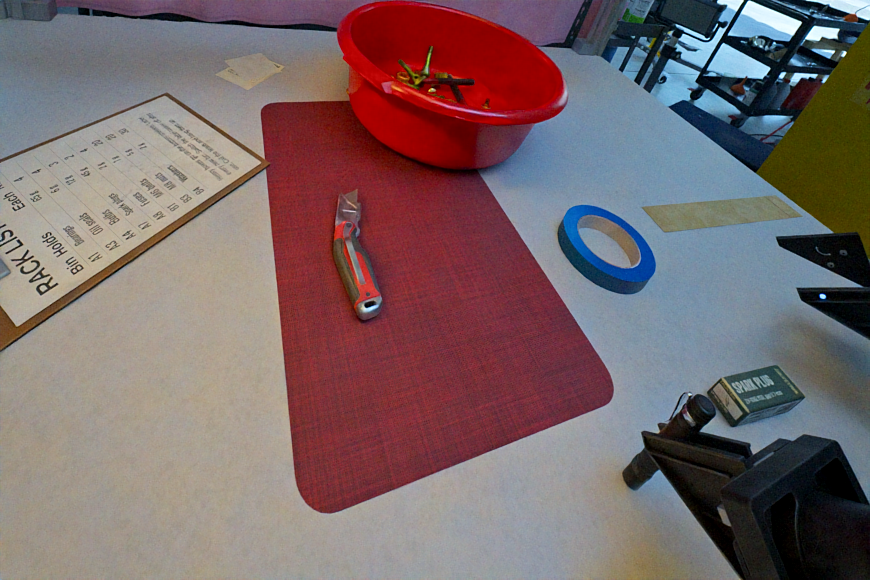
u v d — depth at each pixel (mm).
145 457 313
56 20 797
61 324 374
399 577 287
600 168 744
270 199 537
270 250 478
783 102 3081
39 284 394
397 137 626
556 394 407
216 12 913
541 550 313
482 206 603
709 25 1441
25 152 519
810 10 2757
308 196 554
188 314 403
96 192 490
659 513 346
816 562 231
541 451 366
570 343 454
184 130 606
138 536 280
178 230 476
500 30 855
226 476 313
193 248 461
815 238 490
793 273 617
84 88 649
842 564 222
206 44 833
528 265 531
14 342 356
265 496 308
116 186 502
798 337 522
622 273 522
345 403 366
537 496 339
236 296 426
